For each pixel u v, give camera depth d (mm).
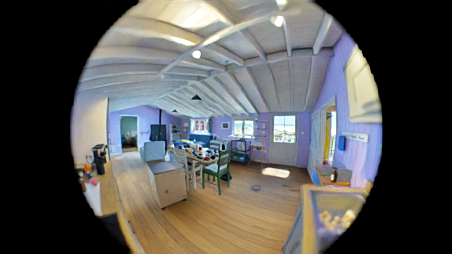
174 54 1026
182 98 3751
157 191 1280
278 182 2322
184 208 1456
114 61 696
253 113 4009
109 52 470
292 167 3190
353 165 665
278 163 3585
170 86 2563
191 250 747
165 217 1186
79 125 605
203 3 356
